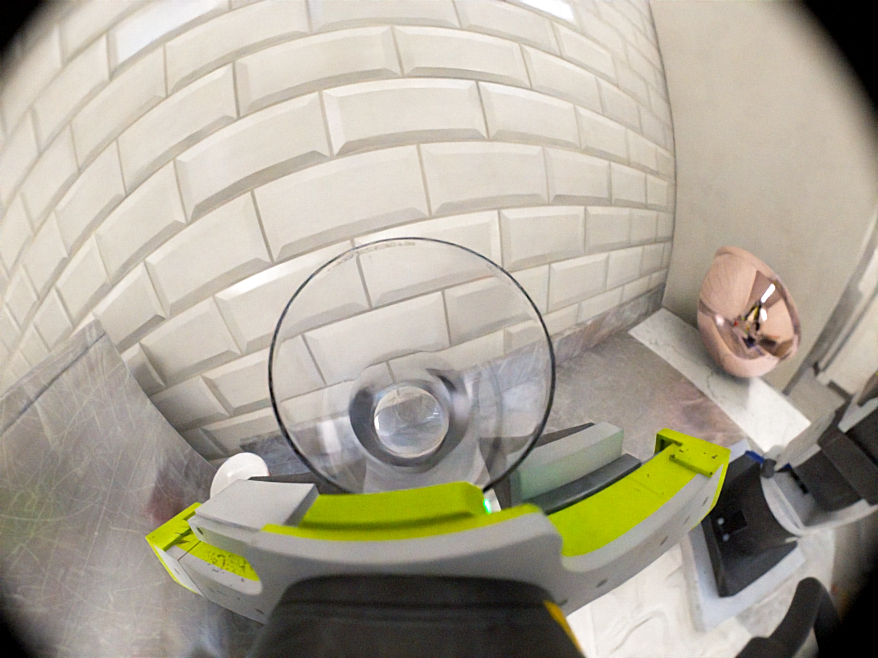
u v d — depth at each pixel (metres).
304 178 0.163
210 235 0.153
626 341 0.370
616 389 0.295
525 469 0.057
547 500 0.052
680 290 0.386
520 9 0.082
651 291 0.390
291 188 0.164
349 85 0.127
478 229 0.235
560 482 0.056
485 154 0.195
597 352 0.368
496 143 0.190
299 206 0.175
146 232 0.115
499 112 0.171
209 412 0.234
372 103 0.143
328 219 0.189
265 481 0.072
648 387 0.275
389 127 0.161
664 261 0.391
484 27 0.103
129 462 0.087
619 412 0.262
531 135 0.191
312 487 0.065
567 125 0.189
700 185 0.215
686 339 0.319
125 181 0.074
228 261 0.172
